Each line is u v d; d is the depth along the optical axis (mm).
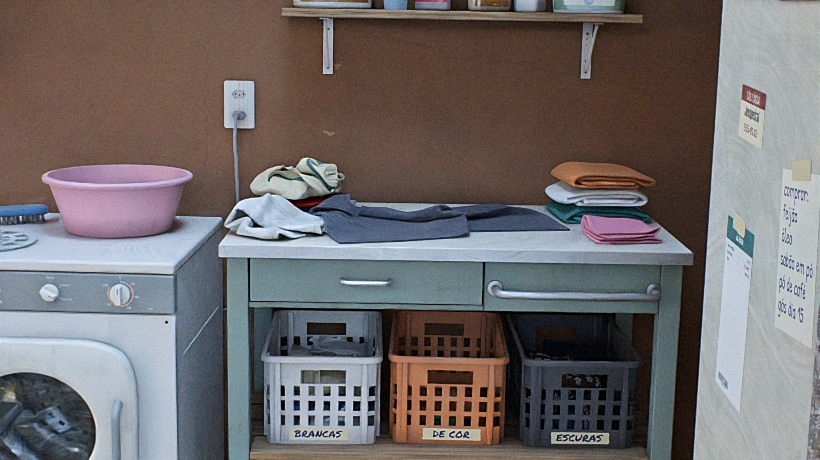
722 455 1339
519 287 2582
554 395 2845
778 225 1158
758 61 1231
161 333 2534
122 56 3037
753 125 1243
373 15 2840
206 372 2891
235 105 3051
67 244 2674
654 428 2635
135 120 3066
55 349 2509
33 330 2542
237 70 3045
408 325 3067
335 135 3076
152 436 2576
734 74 1318
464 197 3107
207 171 3091
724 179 1351
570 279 2579
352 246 2535
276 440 2684
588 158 3090
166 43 3032
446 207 2791
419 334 3076
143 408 2565
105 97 3055
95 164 3086
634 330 3173
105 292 2518
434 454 2646
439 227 2685
